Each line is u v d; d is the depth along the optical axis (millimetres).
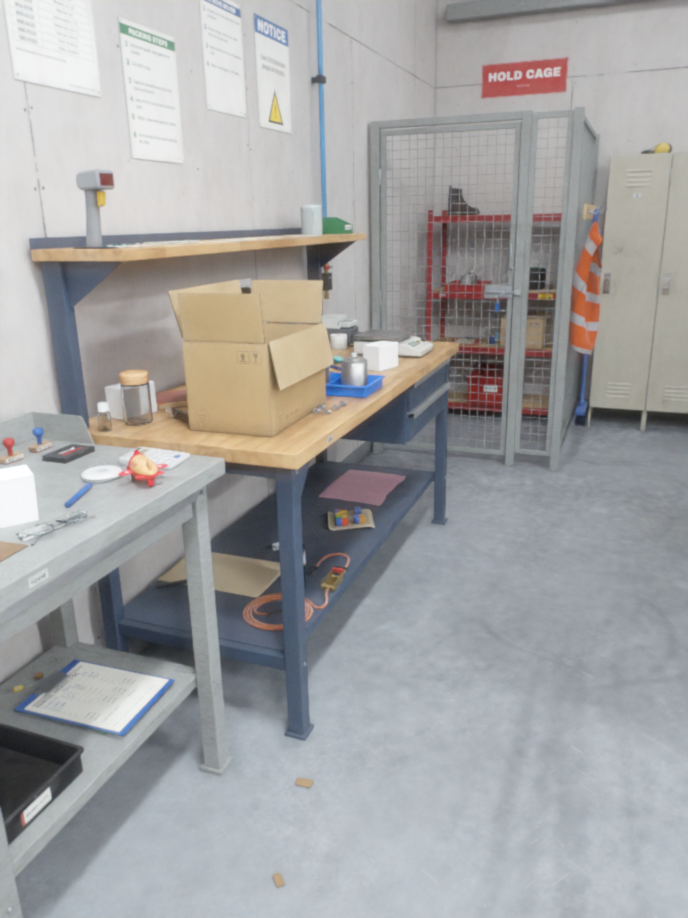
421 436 5167
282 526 1974
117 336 2352
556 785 1973
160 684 1904
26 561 1284
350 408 2287
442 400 3420
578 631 2703
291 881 1701
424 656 2567
